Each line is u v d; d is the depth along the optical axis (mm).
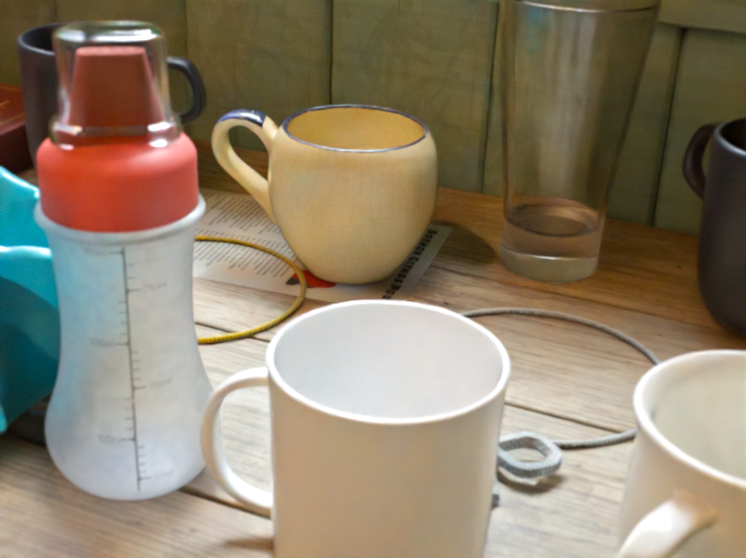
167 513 444
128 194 390
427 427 358
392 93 772
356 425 357
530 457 488
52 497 451
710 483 355
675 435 429
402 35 752
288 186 599
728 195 555
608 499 463
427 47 748
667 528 351
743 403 427
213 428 418
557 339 585
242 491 430
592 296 632
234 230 696
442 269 661
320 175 586
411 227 608
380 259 613
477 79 742
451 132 765
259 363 552
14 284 466
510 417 516
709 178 573
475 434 372
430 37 744
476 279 646
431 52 748
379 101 778
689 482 362
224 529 437
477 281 644
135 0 828
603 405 529
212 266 648
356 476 367
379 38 760
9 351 479
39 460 473
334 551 384
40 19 871
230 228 698
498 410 381
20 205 569
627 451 495
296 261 658
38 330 476
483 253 679
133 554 422
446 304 617
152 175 392
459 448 369
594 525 448
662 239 709
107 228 394
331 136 665
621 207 736
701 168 630
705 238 580
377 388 444
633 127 712
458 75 747
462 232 707
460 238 698
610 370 558
